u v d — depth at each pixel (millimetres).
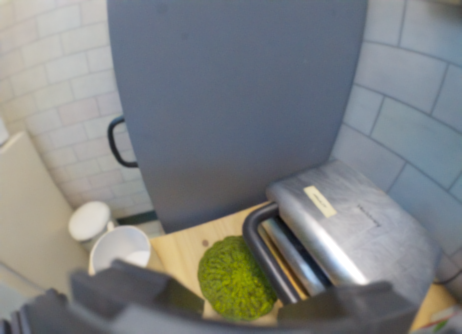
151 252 192
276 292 151
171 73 182
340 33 234
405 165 250
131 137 202
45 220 516
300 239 202
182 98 204
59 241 570
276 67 230
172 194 282
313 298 58
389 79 242
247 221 219
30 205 444
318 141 374
